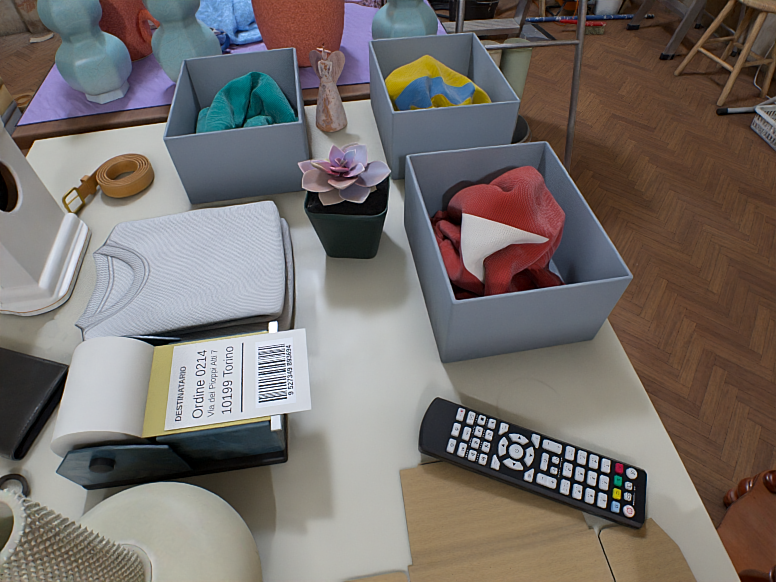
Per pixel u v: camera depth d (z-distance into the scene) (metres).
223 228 0.534
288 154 0.579
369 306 0.510
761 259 1.533
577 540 0.362
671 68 2.355
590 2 2.858
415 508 0.380
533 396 0.443
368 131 0.712
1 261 0.458
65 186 0.646
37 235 0.499
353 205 0.501
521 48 1.342
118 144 0.705
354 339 0.484
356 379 0.456
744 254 1.548
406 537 0.369
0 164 0.485
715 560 0.351
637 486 0.376
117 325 0.451
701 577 0.344
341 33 0.824
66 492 0.390
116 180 0.614
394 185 0.633
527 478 0.375
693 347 1.326
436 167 0.522
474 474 0.396
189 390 0.368
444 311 0.418
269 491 0.392
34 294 0.492
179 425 0.350
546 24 2.672
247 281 0.485
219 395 0.365
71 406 0.336
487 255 0.448
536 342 0.462
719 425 1.180
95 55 0.710
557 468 0.383
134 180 0.615
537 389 0.447
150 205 0.616
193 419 0.353
